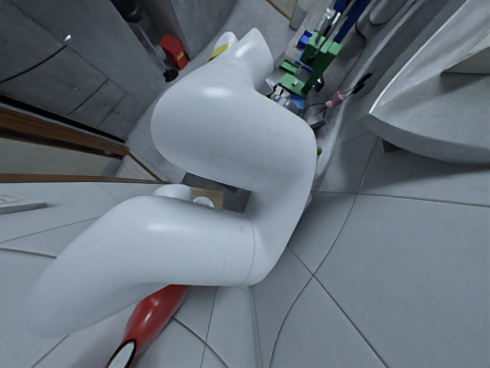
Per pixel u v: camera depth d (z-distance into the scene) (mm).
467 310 164
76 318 68
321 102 730
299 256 419
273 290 400
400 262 193
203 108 61
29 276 264
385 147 288
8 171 951
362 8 534
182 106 60
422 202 210
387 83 199
